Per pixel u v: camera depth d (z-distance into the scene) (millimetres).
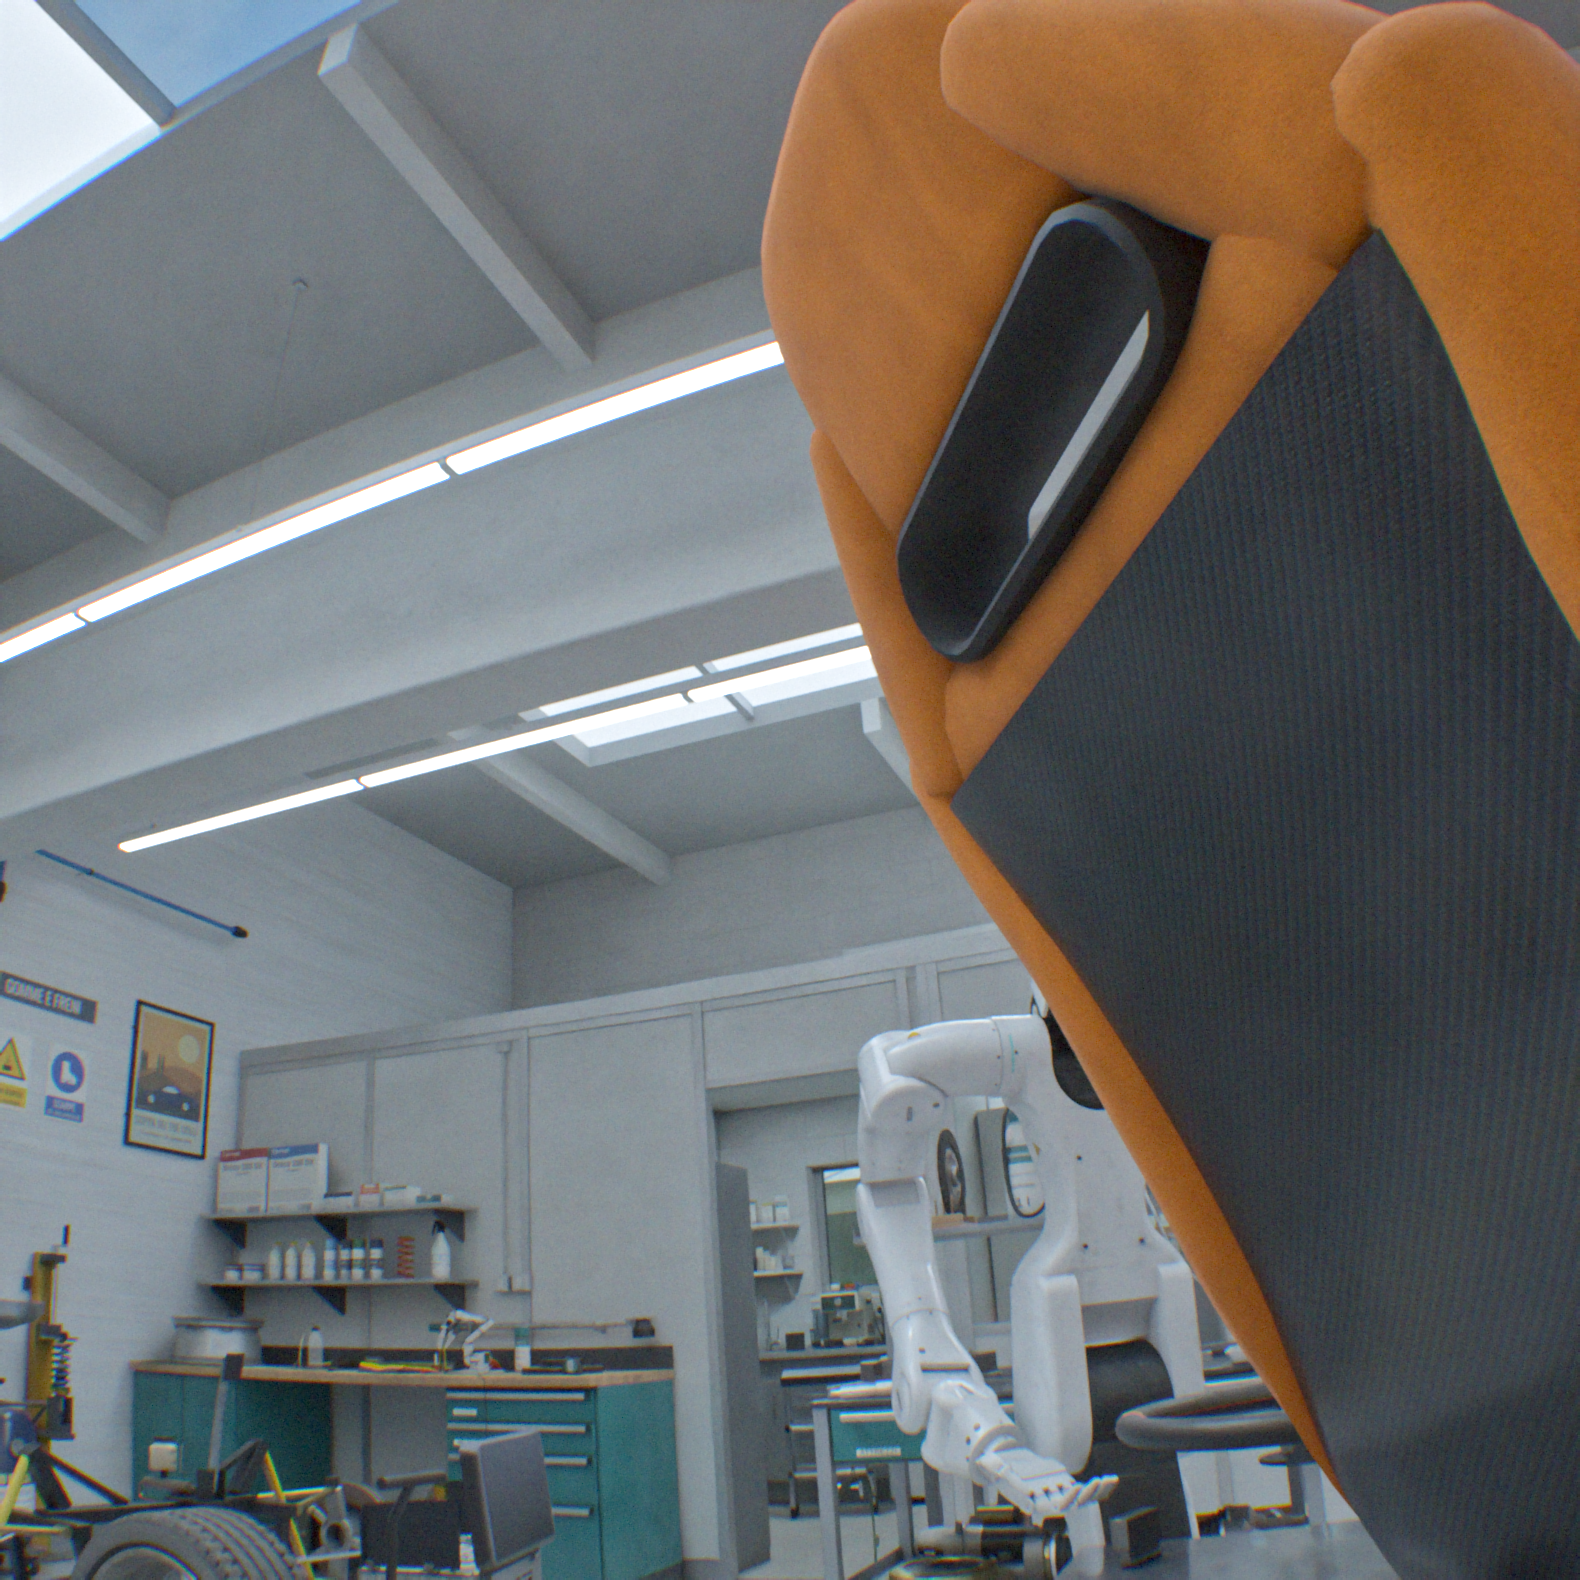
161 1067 5896
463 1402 4535
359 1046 6171
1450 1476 495
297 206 3709
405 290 4105
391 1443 5286
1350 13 361
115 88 3316
